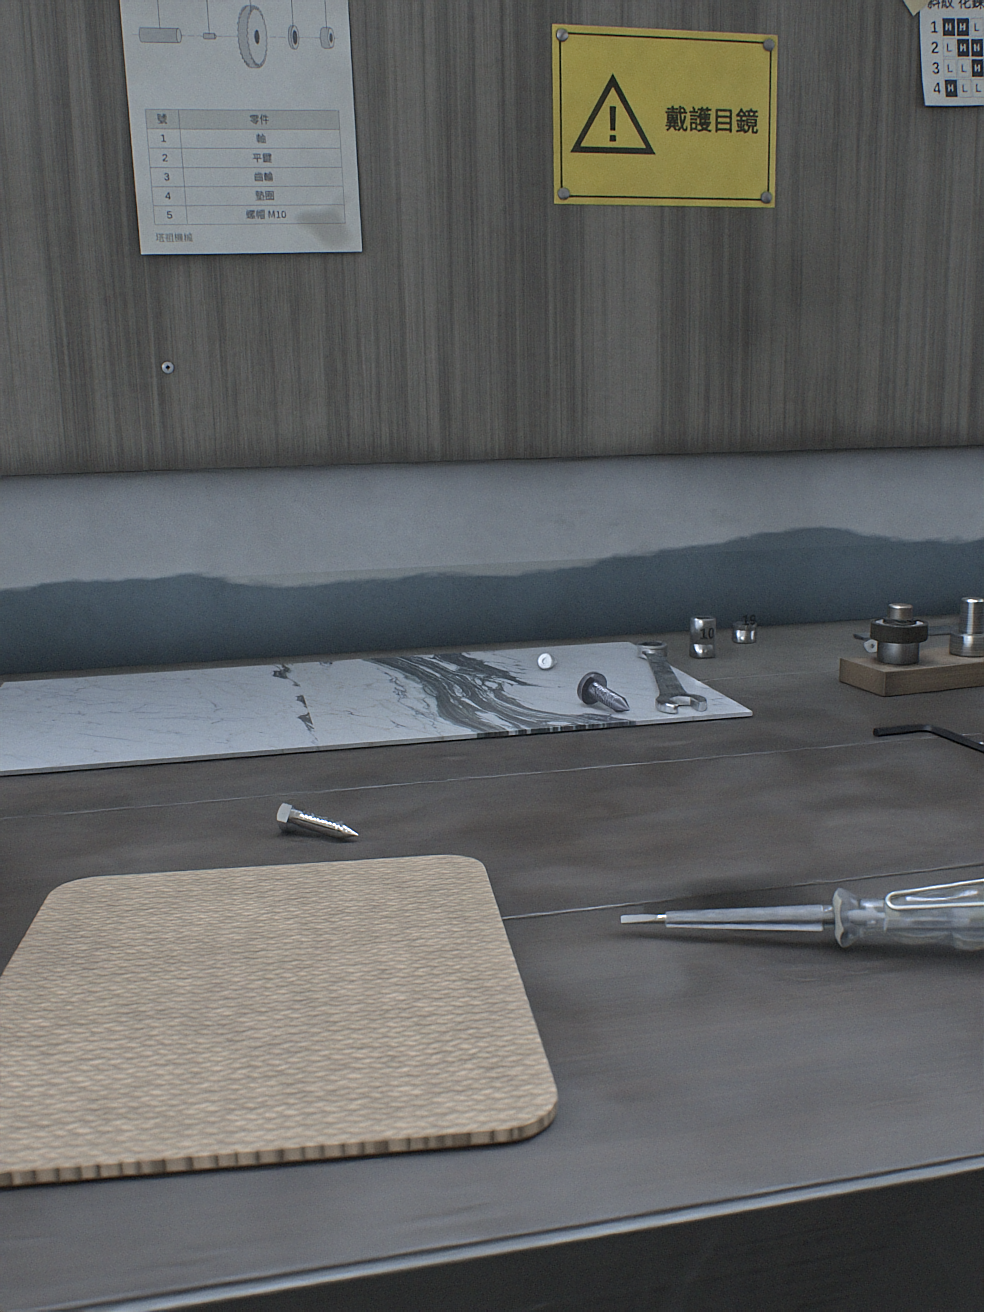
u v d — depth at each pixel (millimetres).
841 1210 287
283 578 916
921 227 940
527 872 485
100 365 830
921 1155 298
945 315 958
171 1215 282
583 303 894
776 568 1003
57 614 885
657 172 887
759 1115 317
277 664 885
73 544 878
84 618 890
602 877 478
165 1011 369
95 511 877
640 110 876
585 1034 360
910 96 918
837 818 539
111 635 896
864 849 501
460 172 857
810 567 1009
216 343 843
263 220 832
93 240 814
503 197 867
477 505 938
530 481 943
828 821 535
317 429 870
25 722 720
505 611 959
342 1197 287
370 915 436
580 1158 301
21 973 395
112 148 806
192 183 818
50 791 600
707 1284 282
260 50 813
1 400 820
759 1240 283
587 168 876
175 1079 331
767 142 901
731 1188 288
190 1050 346
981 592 1049
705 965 402
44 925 432
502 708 730
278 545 911
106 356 829
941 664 766
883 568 1024
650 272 901
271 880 470
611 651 888
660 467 964
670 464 966
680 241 901
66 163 801
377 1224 278
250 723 708
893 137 922
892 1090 327
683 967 401
